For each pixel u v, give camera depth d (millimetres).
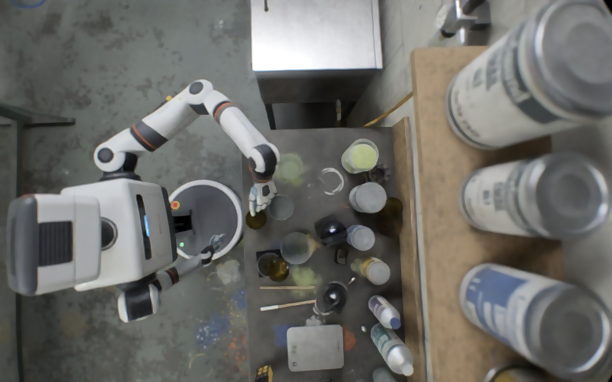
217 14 1998
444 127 445
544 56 286
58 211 501
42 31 1932
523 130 353
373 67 988
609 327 304
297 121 1843
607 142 375
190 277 1884
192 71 1965
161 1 1984
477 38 617
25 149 1881
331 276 1038
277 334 1016
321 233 921
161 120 760
